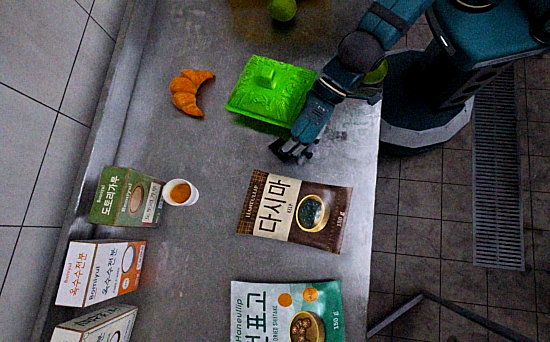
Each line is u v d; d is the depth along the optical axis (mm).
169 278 658
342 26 772
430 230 1448
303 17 786
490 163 1500
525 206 1442
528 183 1465
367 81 692
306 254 649
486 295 1366
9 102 504
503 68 1014
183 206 693
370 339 1359
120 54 708
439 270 1404
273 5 728
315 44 765
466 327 1342
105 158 698
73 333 483
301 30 778
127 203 550
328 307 590
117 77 706
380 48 488
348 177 681
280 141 698
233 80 759
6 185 515
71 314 648
